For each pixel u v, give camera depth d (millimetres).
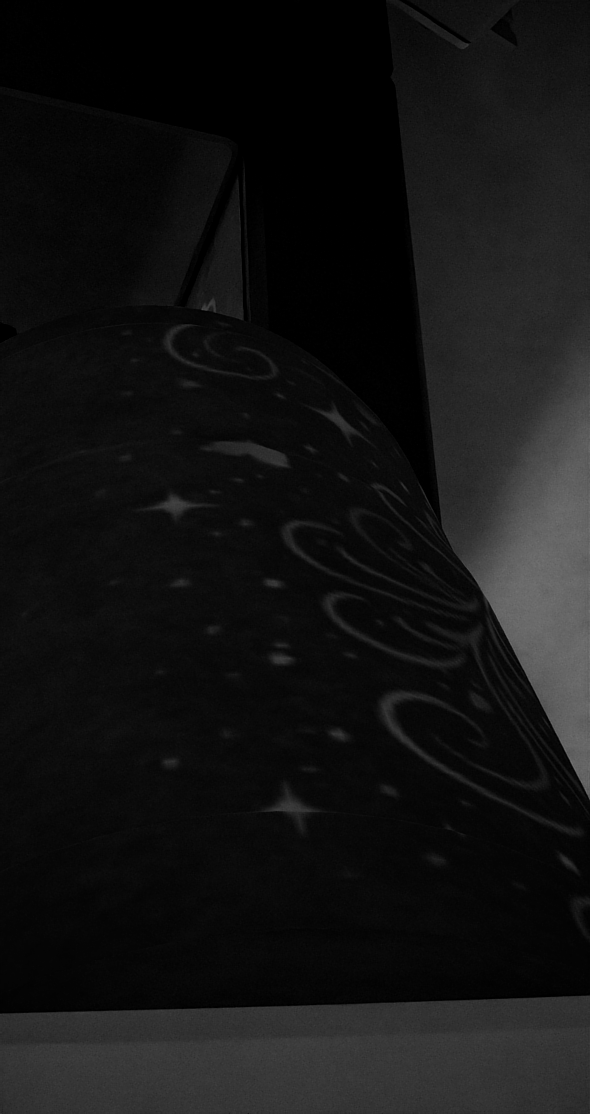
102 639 168
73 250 399
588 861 161
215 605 171
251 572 175
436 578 188
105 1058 94
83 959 137
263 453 193
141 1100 91
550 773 170
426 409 360
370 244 378
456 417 503
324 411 209
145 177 389
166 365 207
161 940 137
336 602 174
